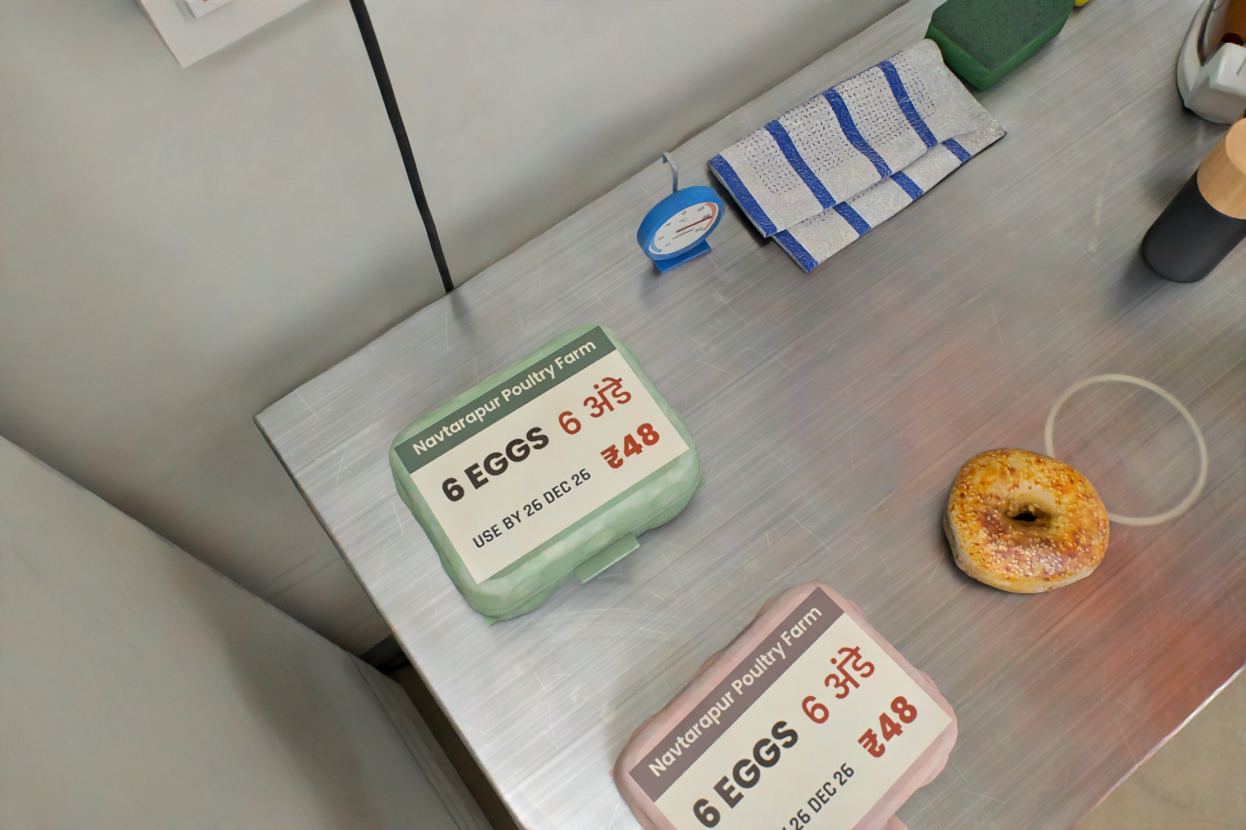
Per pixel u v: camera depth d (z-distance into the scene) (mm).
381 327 791
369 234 694
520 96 682
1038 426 689
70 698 415
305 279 688
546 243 743
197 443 755
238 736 589
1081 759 609
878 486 673
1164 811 1388
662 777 537
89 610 498
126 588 573
